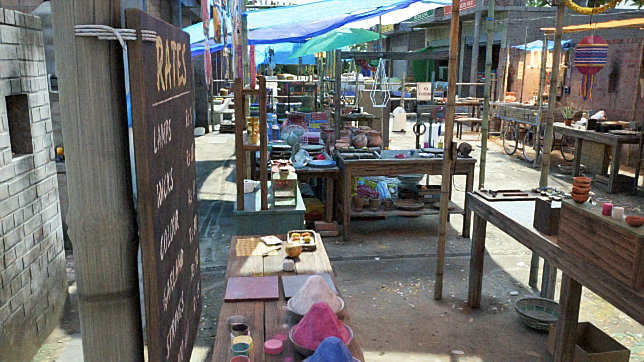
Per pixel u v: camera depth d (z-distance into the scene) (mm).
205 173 8258
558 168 8896
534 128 10862
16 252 2845
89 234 441
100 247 445
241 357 1401
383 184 6468
